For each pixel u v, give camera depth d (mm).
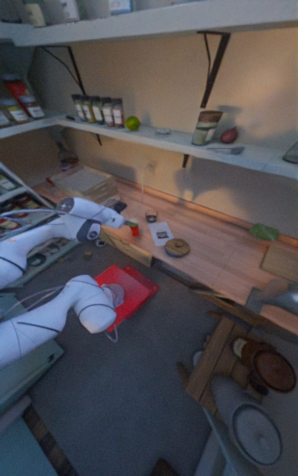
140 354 1079
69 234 362
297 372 745
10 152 880
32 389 978
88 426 875
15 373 723
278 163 384
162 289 1373
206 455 786
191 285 1129
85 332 1173
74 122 637
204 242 749
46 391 970
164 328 1178
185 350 1088
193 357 1048
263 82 352
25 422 890
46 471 758
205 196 776
